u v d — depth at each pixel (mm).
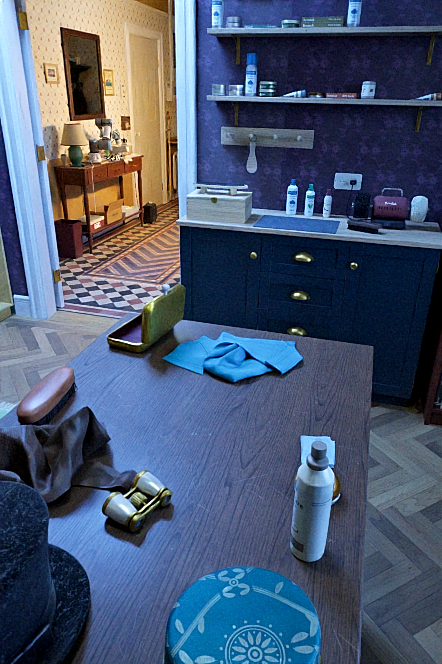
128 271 4573
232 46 2570
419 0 2287
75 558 694
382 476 2186
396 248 2312
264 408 1040
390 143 2550
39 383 1019
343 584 671
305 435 961
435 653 1500
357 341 2557
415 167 2564
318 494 647
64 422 837
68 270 4576
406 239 2299
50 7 4419
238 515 775
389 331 2489
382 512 1997
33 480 782
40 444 853
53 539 727
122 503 747
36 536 550
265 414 1020
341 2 2369
